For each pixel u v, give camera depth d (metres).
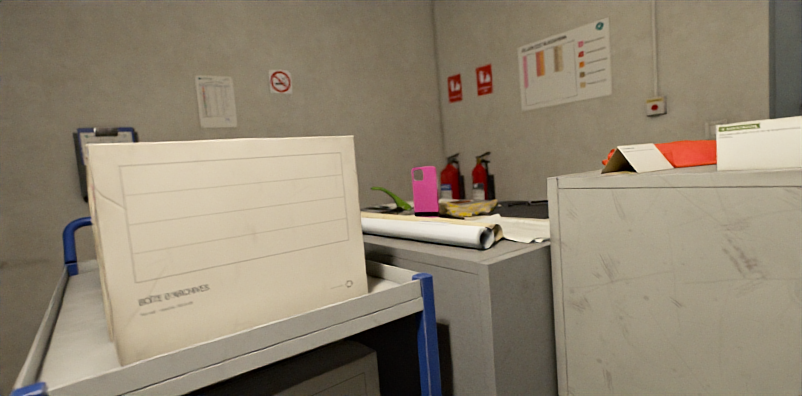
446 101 3.318
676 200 0.563
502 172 2.949
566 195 0.695
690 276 0.560
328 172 0.616
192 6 2.291
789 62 1.563
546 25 2.540
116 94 2.091
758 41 1.767
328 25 2.782
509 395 0.678
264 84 2.534
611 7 2.223
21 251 1.890
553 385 0.751
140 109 2.153
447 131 3.349
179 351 0.441
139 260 0.472
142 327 0.474
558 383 0.747
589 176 0.660
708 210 0.535
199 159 0.509
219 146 0.523
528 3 2.622
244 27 2.458
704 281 0.548
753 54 1.784
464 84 3.142
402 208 1.361
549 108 2.592
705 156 0.722
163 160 0.485
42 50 1.924
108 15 2.068
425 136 3.291
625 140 2.245
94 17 2.036
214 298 0.521
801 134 0.476
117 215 0.459
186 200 0.501
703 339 0.557
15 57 1.871
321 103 2.760
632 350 0.635
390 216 1.071
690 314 0.566
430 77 3.315
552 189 0.713
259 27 2.511
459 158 3.276
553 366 0.750
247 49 2.471
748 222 0.504
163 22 2.209
